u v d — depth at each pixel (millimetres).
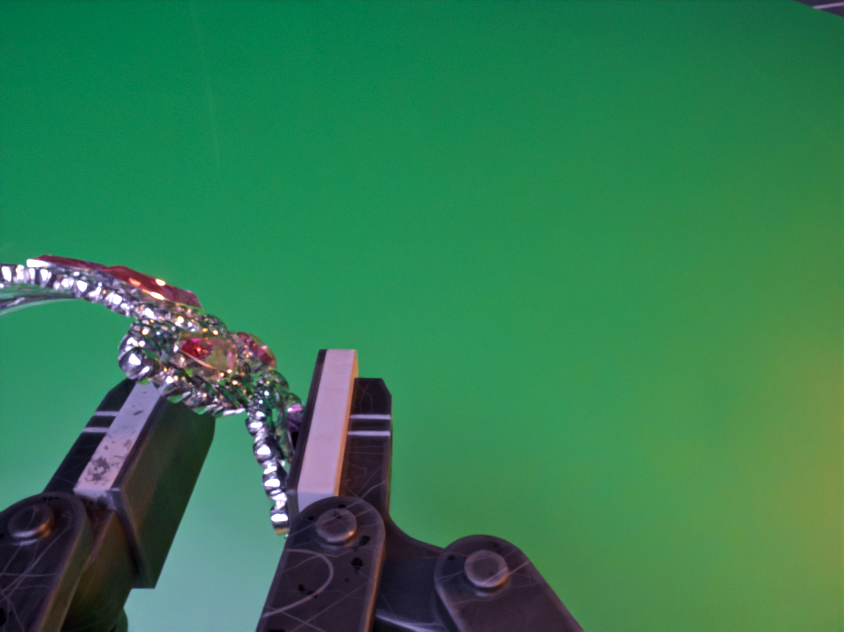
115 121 415
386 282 351
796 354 327
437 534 285
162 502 101
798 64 434
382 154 398
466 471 299
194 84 431
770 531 284
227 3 474
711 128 405
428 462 301
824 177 385
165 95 426
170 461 104
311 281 352
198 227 371
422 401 317
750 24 456
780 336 332
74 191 386
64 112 420
